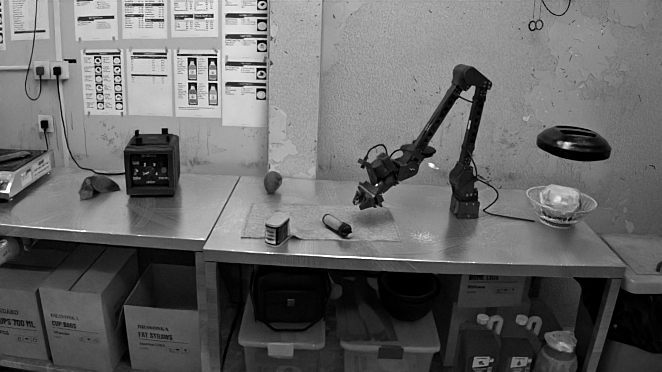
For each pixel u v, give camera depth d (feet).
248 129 8.676
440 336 7.919
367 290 7.360
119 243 6.439
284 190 7.946
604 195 8.681
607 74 8.062
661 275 6.118
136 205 7.234
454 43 8.091
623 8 7.716
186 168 8.937
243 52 8.299
